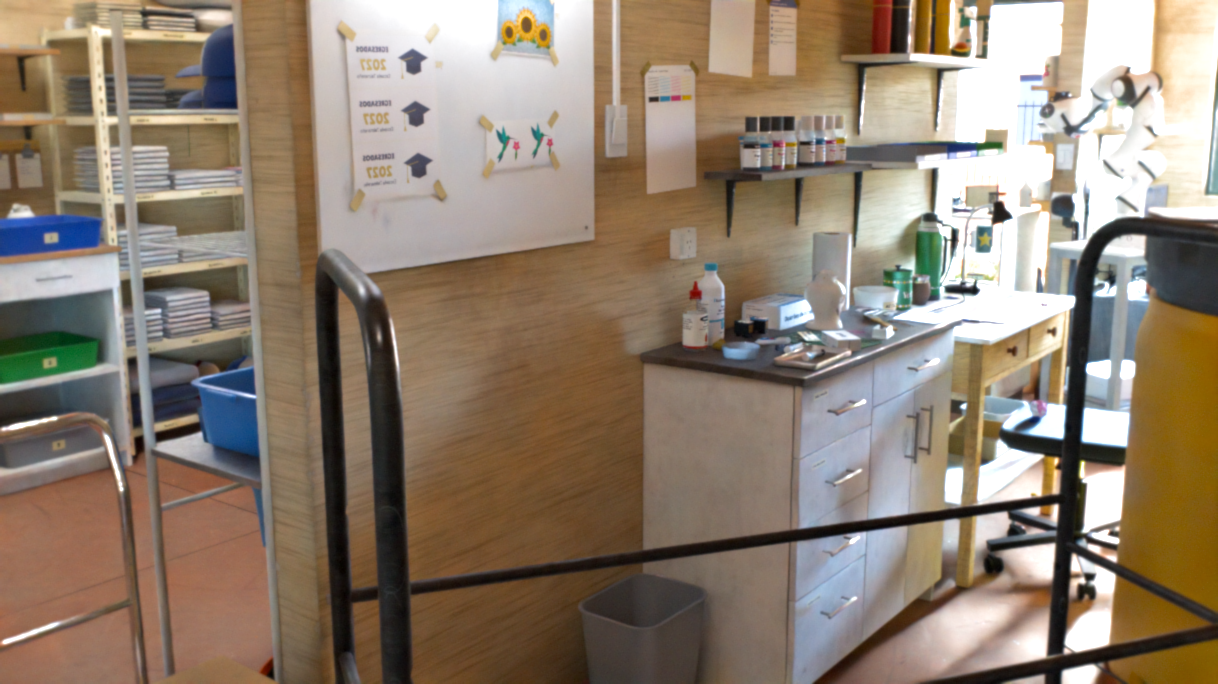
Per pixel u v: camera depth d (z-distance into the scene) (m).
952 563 3.732
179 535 3.990
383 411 1.031
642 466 2.898
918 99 3.965
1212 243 1.623
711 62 2.930
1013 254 5.349
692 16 2.844
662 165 2.813
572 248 2.582
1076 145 5.404
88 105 4.692
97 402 4.833
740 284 3.172
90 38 4.526
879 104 3.729
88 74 4.952
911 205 4.022
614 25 2.596
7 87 4.690
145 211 5.238
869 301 3.569
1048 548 3.854
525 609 2.597
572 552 2.710
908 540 3.197
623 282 2.747
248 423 2.345
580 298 2.624
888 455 3.017
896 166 3.426
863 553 2.964
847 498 2.848
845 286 3.377
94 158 4.729
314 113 1.973
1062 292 5.548
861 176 3.649
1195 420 2.598
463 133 2.255
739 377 2.682
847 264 3.368
